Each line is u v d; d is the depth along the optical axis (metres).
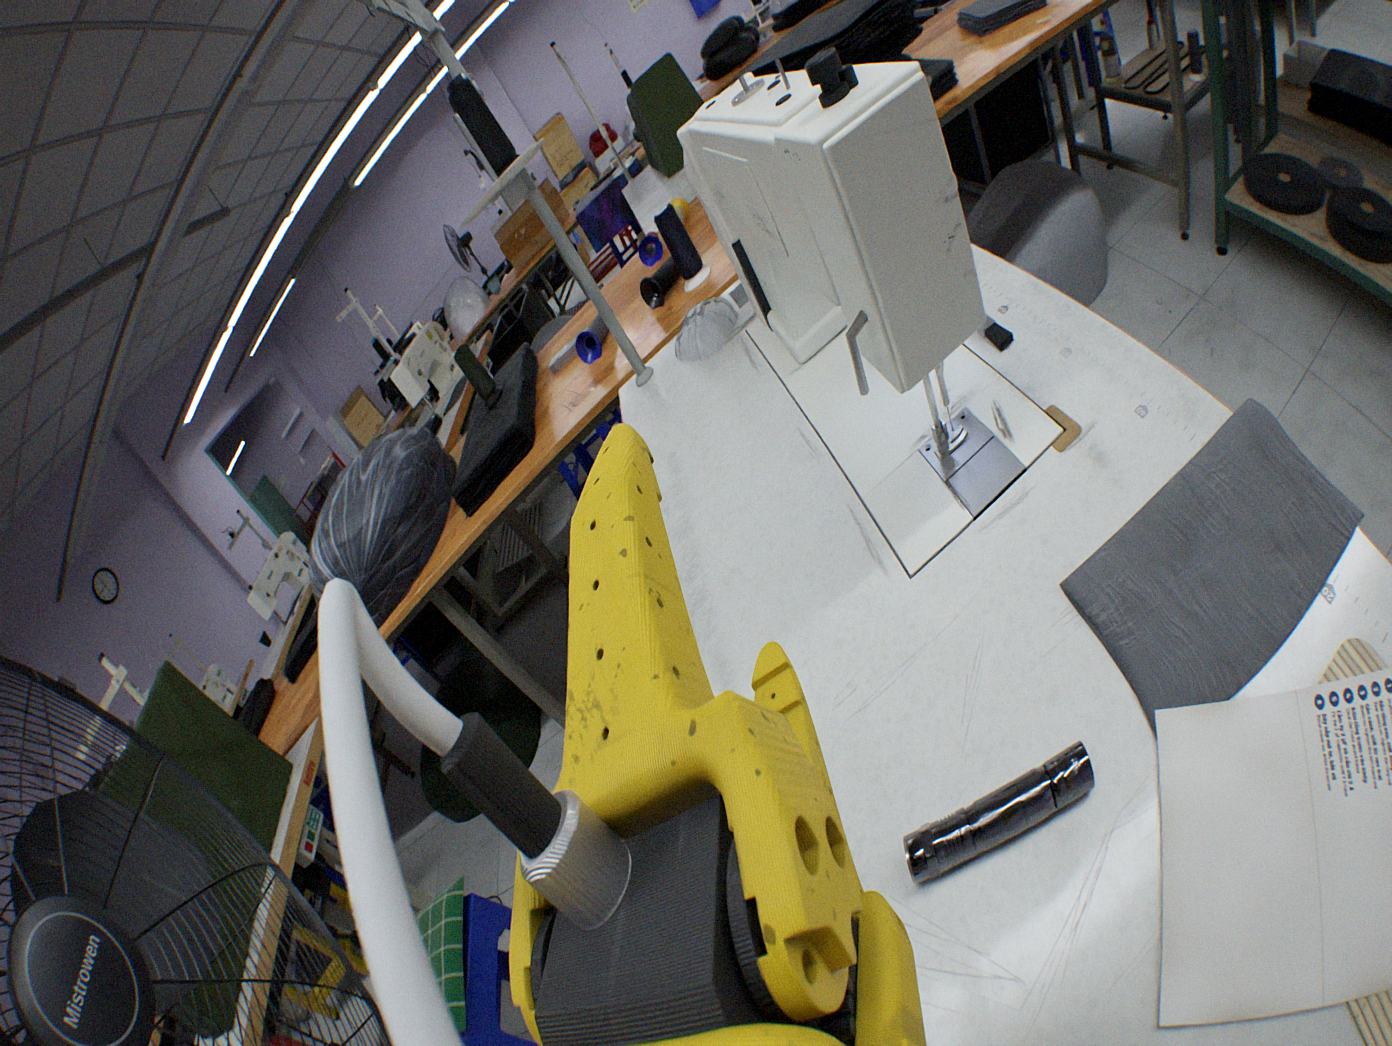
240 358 5.021
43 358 1.788
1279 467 0.227
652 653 0.071
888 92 0.266
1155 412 0.325
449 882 1.702
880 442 0.510
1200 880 0.174
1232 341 0.922
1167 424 0.313
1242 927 0.145
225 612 4.203
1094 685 0.274
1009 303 0.495
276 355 6.310
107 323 2.522
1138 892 0.198
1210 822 0.183
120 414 3.399
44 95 0.868
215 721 0.972
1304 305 0.772
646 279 1.090
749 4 5.916
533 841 0.056
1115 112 1.694
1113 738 0.250
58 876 0.170
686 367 0.871
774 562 0.516
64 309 1.832
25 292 1.337
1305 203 0.689
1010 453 0.405
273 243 3.494
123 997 0.129
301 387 6.653
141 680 2.995
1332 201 0.610
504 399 1.262
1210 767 0.196
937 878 0.281
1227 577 0.233
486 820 1.772
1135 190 1.407
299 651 1.569
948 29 1.147
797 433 0.601
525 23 5.502
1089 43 1.304
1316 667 0.166
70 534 2.189
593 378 1.125
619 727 0.068
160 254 1.767
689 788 0.062
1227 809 0.179
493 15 4.297
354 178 4.584
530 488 1.124
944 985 0.243
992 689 0.321
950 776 0.310
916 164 0.282
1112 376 0.369
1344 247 0.580
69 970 0.105
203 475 4.446
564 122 5.590
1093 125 1.748
